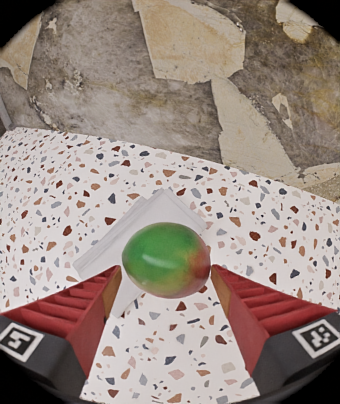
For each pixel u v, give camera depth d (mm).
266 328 69
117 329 311
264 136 414
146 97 430
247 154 472
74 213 441
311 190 476
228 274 138
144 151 548
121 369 265
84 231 418
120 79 404
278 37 228
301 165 430
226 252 399
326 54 204
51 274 359
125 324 318
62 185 484
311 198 474
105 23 285
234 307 97
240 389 237
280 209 455
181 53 321
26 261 367
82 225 425
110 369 263
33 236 403
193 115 436
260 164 481
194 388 246
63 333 67
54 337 53
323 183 439
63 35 312
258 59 281
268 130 397
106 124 534
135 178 497
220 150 492
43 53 358
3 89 486
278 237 415
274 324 69
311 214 447
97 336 83
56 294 90
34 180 494
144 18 269
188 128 470
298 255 389
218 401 224
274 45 245
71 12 256
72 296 101
